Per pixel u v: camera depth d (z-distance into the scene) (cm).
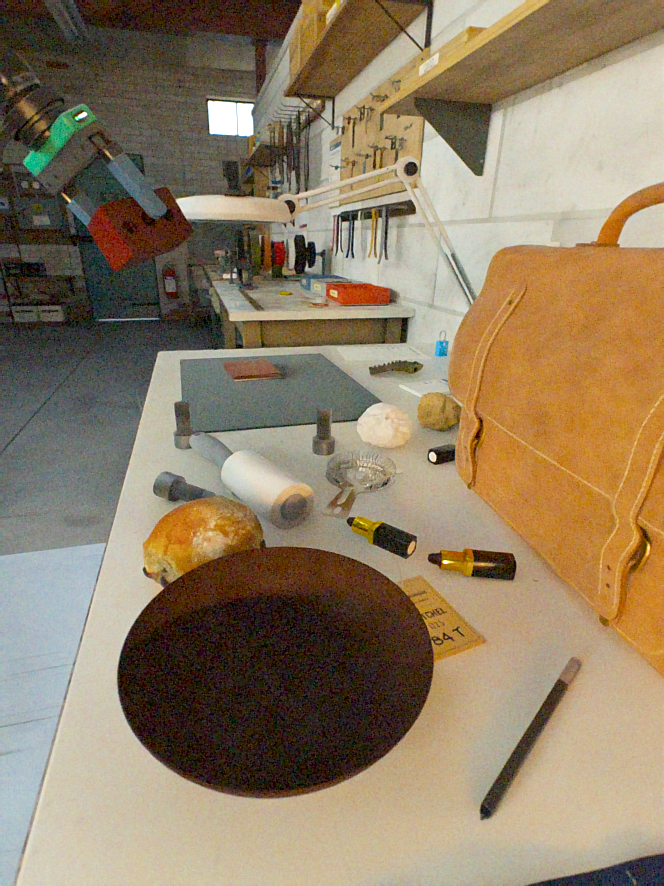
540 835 23.1
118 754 26.5
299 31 175.8
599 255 36.1
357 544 45.1
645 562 29.0
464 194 115.4
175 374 100.7
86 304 631.6
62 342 507.0
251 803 24.3
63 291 618.9
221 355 117.8
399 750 26.9
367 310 142.2
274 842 22.7
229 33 389.8
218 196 74.5
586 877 21.4
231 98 580.9
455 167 118.2
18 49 513.9
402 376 101.9
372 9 125.8
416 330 147.1
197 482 56.2
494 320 44.3
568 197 84.3
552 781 25.4
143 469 59.1
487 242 108.2
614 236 38.3
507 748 27.1
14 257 591.6
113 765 25.9
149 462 61.0
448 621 35.8
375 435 64.3
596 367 31.8
